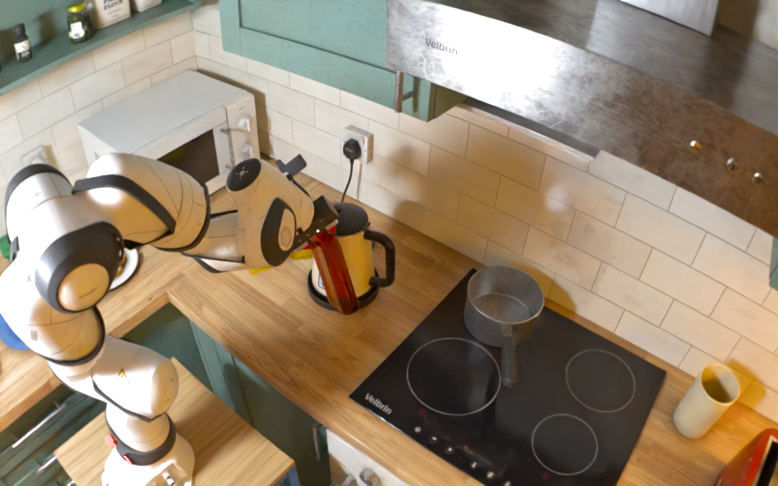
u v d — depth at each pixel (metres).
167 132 1.448
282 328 1.294
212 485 1.020
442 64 0.689
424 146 1.392
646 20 0.689
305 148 1.699
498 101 0.666
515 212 1.315
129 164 0.610
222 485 1.022
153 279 1.396
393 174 1.516
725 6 0.748
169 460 0.962
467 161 1.329
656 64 0.546
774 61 0.658
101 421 1.105
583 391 1.162
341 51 0.970
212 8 1.626
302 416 1.333
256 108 1.753
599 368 1.209
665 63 0.553
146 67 1.669
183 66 1.796
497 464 1.031
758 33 0.729
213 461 1.062
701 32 0.685
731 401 0.982
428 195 1.473
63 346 0.638
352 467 1.177
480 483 1.005
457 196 1.409
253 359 1.221
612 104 0.567
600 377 1.190
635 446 1.051
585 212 1.182
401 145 1.440
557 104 0.614
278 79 1.609
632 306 1.218
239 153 1.681
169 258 1.458
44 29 1.277
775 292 0.932
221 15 1.114
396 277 1.433
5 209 0.577
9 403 1.057
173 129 1.461
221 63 1.747
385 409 1.130
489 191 1.334
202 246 0.902
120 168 0.600
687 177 0.547
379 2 0.858
